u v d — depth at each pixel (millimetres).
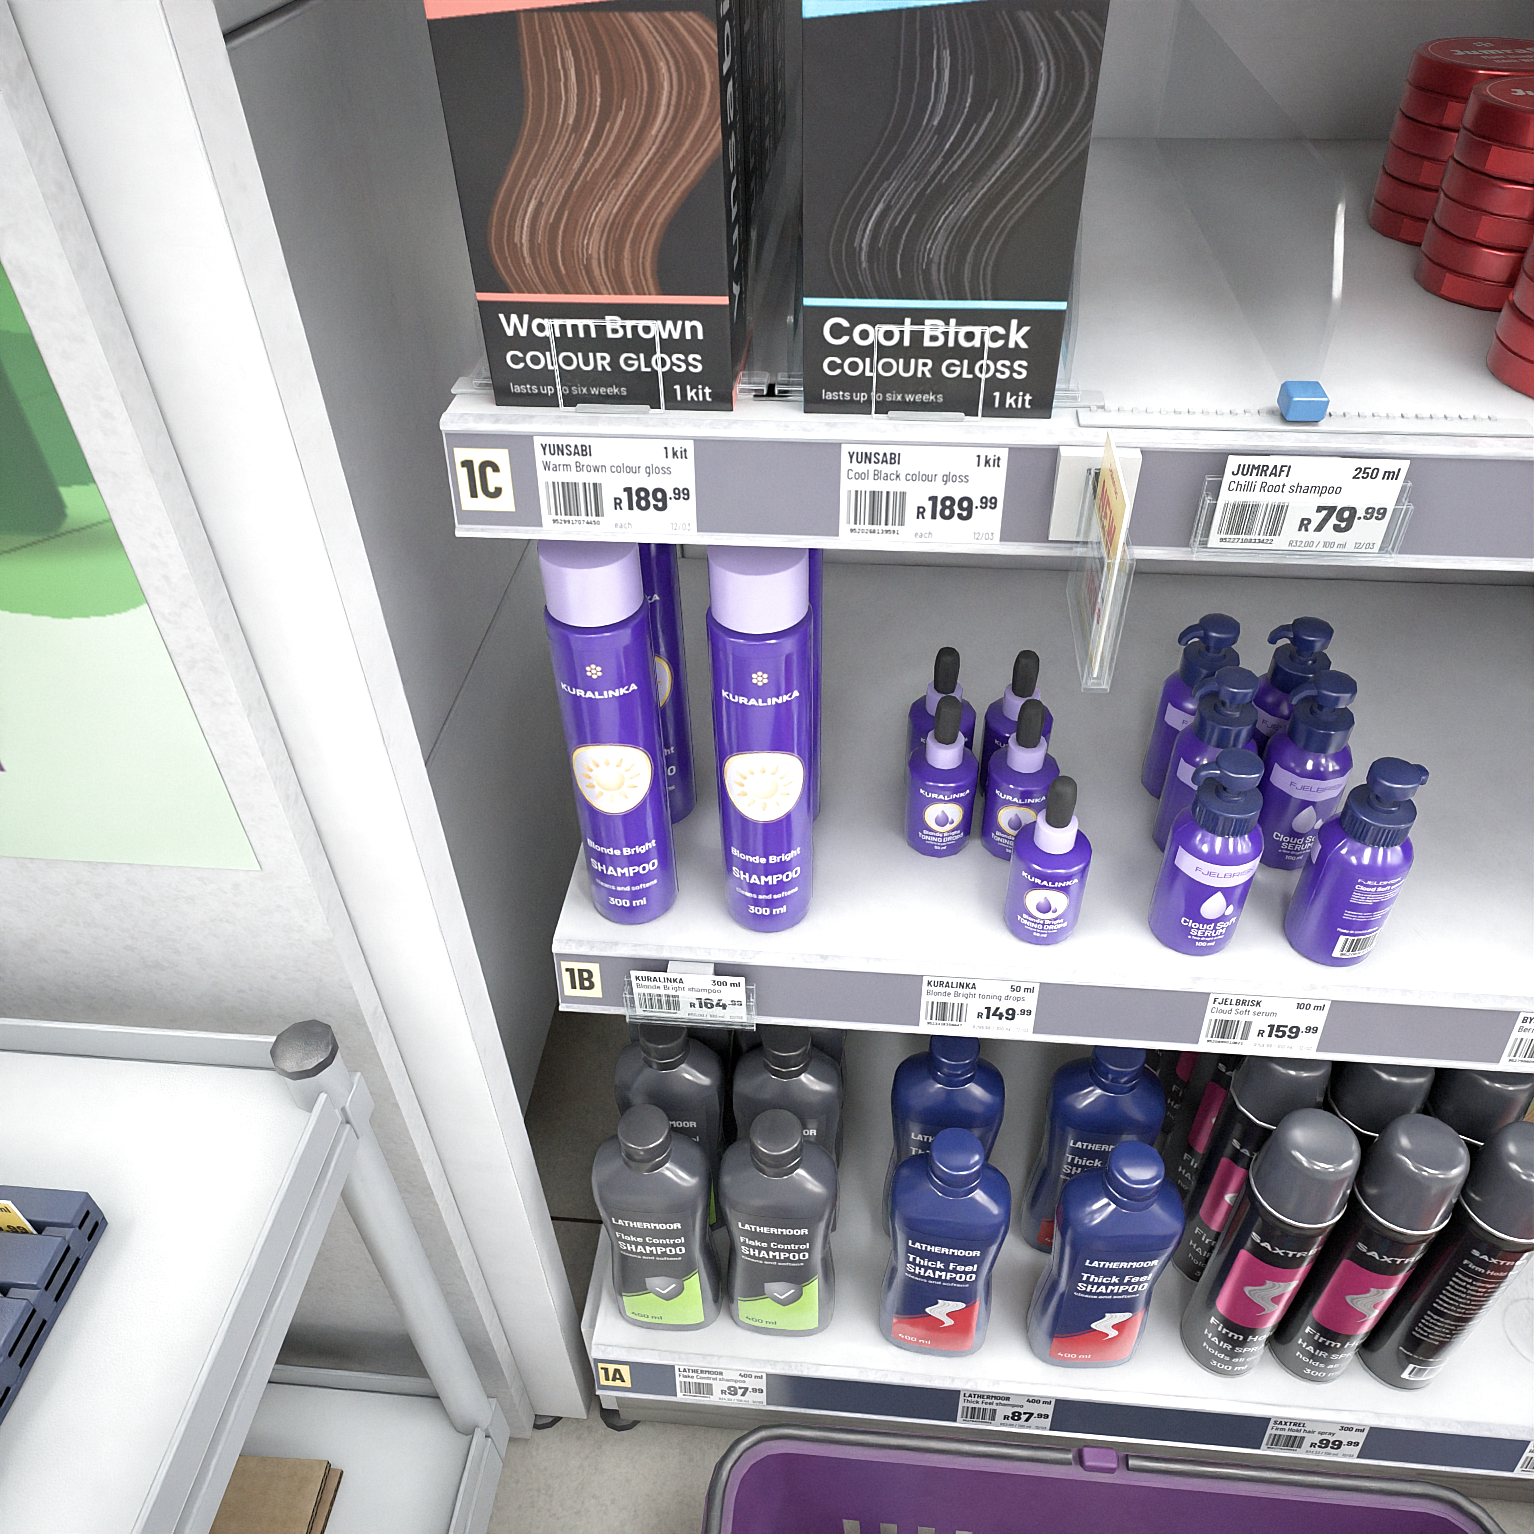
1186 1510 711
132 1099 532
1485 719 778
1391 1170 638
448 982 580
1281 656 672
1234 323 509
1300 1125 645
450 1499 736
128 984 574
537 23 376
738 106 427
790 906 644
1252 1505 700
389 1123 635
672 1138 698
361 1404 778
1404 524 439
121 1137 518
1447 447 422
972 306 421
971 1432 887
